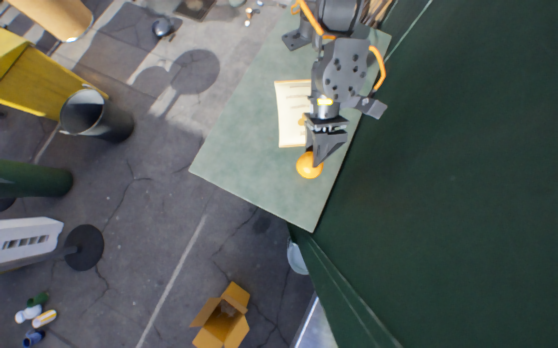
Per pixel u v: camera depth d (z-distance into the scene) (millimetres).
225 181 449
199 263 1279
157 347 1174
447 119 160
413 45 333
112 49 1601
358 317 151
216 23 1658
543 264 66
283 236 1320
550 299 60
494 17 150
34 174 1118
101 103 1320
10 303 1201
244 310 994
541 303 62
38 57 971
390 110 310
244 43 1616
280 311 1229
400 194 183
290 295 1248
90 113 1318
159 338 1185
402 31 441
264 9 1694
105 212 1334
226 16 1674
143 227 1318
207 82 1539
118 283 1244
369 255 187
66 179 1322
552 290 61
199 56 1587
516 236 79
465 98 148
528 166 85
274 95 493
